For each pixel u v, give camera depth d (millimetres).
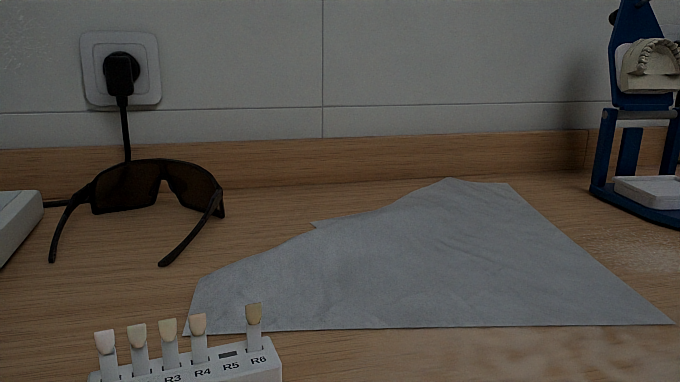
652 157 797
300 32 635
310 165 668
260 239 500
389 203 609
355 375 307
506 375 309
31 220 494
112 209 564
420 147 698
